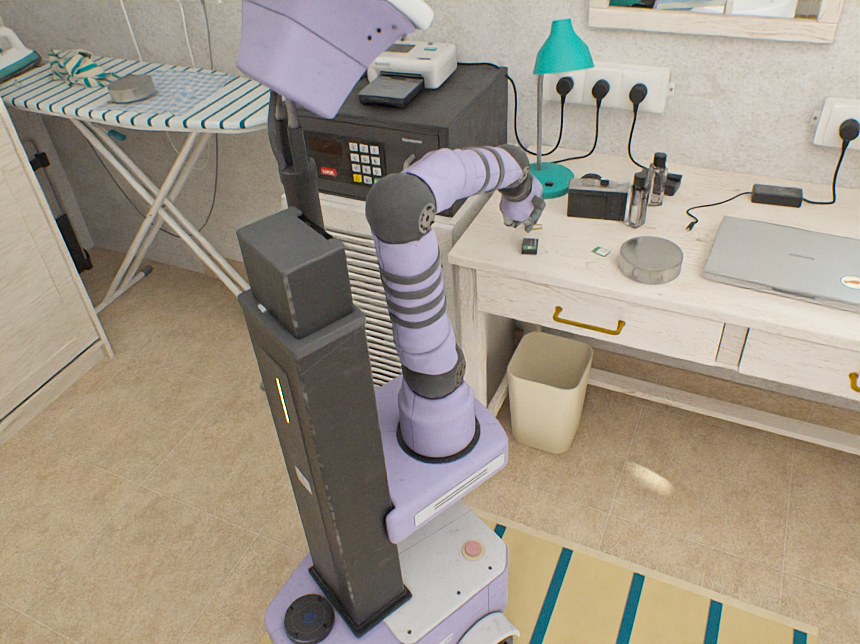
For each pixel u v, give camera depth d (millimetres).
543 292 1451
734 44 1534
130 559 1834
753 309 1292
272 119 1021
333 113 1020
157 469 2062
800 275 1321
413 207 954
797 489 1872
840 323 1247
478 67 1730
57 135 2727
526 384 1877
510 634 1489
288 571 1778
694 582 1688
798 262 1353
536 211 1445
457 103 1567
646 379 2159
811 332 1239
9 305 2081
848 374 1263
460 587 1439
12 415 2151
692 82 1616
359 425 1092
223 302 2677
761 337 1295
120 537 1888
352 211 1669
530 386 1875
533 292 1462
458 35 1791
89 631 1687
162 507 1956
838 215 1513
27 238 2088
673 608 1637
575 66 1378
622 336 1430
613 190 1507
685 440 2023
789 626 1588
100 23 2293
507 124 1876
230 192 2492
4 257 2034
